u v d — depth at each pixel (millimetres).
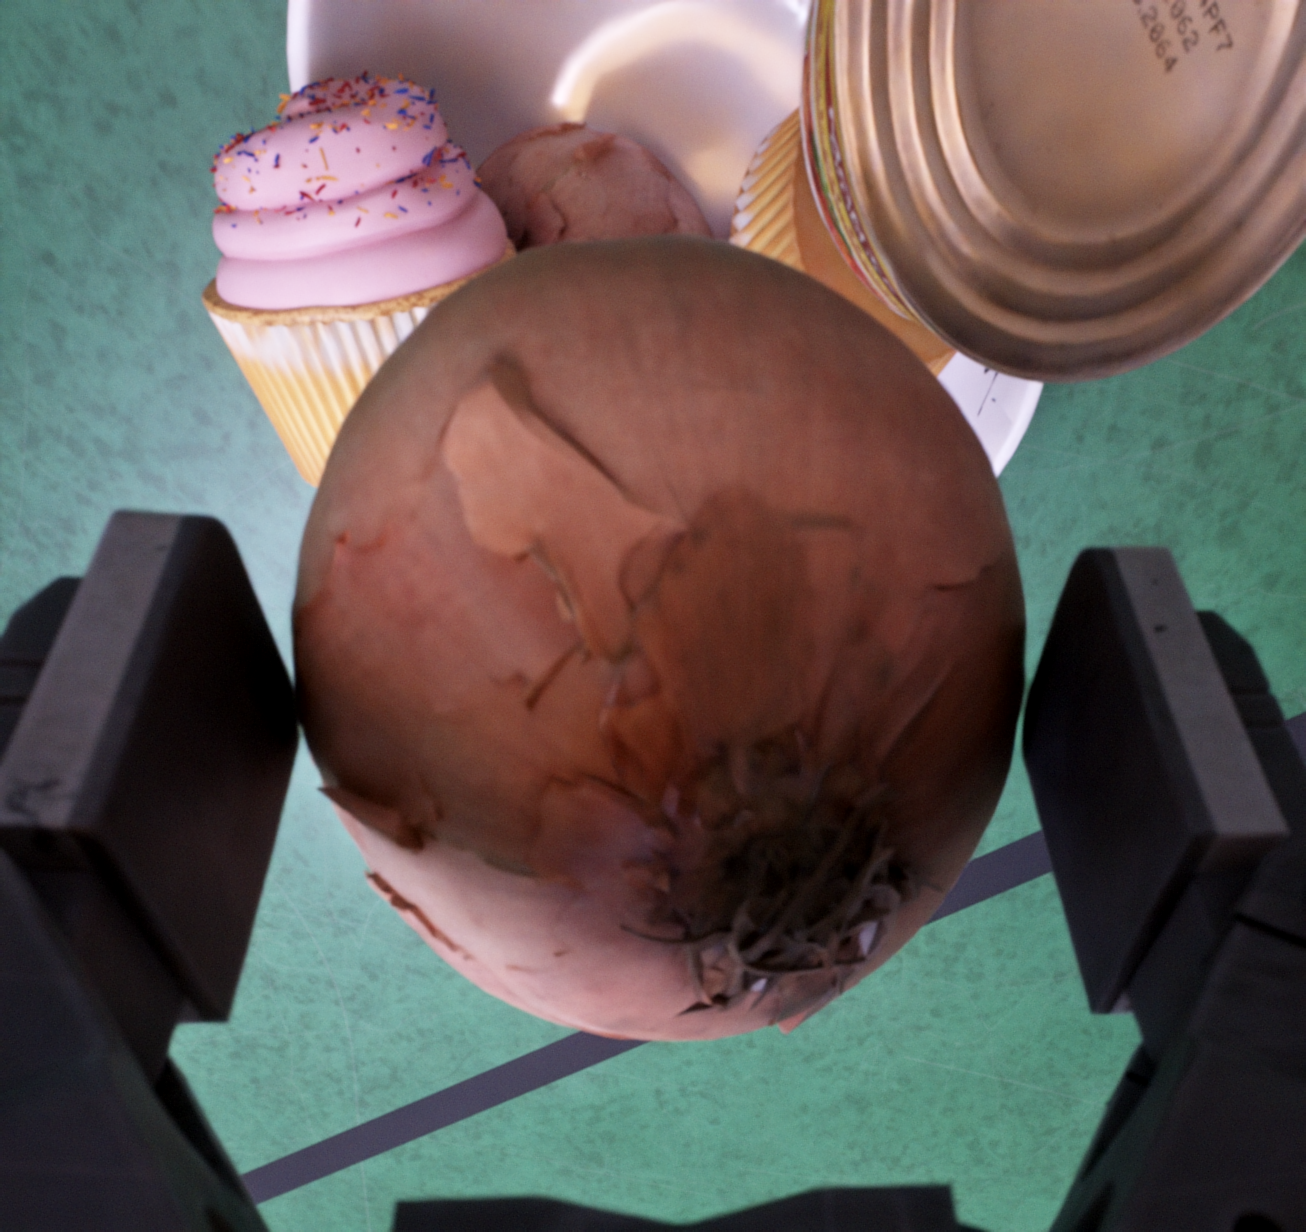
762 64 275
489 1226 57
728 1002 101
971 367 289
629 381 80
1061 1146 511
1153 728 82
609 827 85
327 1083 486
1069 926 98
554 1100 493
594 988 101
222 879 87
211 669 87
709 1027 110
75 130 292
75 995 61
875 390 85
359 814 91
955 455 89
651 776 83
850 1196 59
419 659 84
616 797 83
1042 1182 526
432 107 207
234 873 90
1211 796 77
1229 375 321
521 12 267
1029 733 109
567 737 82
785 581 82
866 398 84
